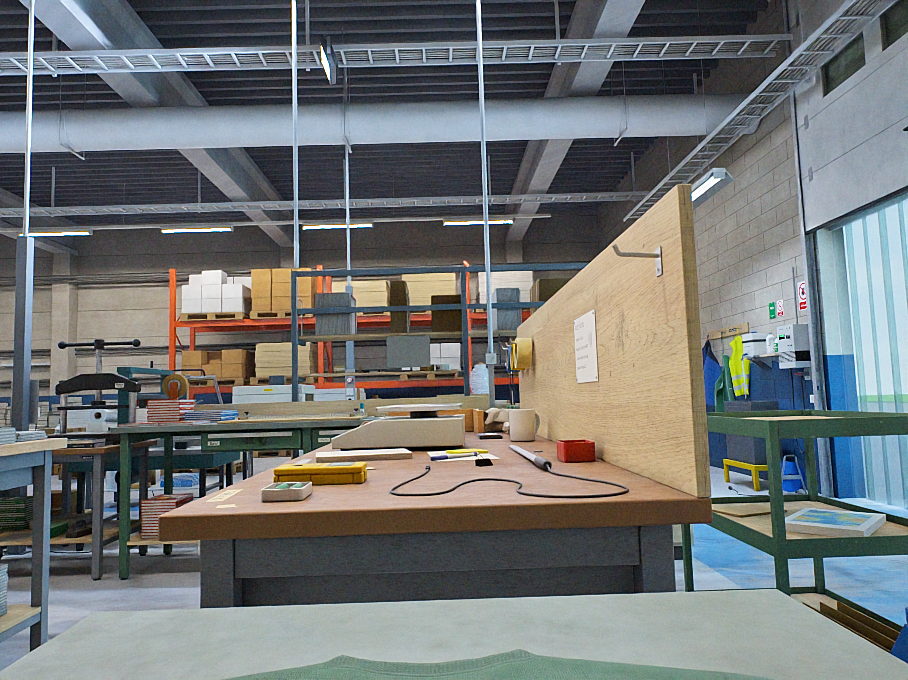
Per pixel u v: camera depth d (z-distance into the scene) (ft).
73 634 2.132
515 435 6.524
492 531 2.956
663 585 2.927
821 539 6.230
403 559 2.941
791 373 21.516
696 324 2.901
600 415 4.507
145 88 22.630
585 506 2.825
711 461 28.818
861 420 6.335
